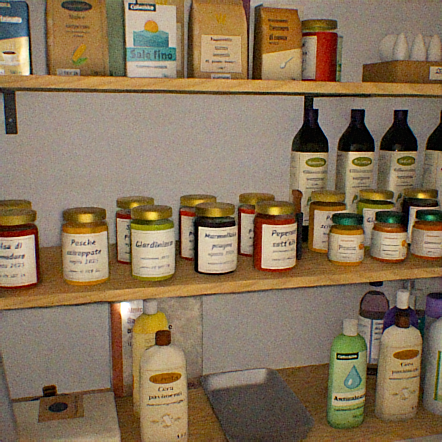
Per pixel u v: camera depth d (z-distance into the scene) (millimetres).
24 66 1053
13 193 1266
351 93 1053
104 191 1317
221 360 1478
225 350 1475
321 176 1341
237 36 1132
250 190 1408
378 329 1454
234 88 993
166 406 1134
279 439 1175
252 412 1299
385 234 1183
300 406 1257
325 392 1401
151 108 1307
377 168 1485
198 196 1206
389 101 1457
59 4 1043
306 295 1505
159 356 1118
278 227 1096
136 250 1047
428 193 1305
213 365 1475
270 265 1111
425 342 1403
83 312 1360
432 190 1331
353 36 1398
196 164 1360
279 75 1171
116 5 1152
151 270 1048
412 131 1490
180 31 1204
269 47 1155
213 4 1133
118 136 1301
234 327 1469
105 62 1079
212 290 1056
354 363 1216
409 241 1333
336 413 1234
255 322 1482
